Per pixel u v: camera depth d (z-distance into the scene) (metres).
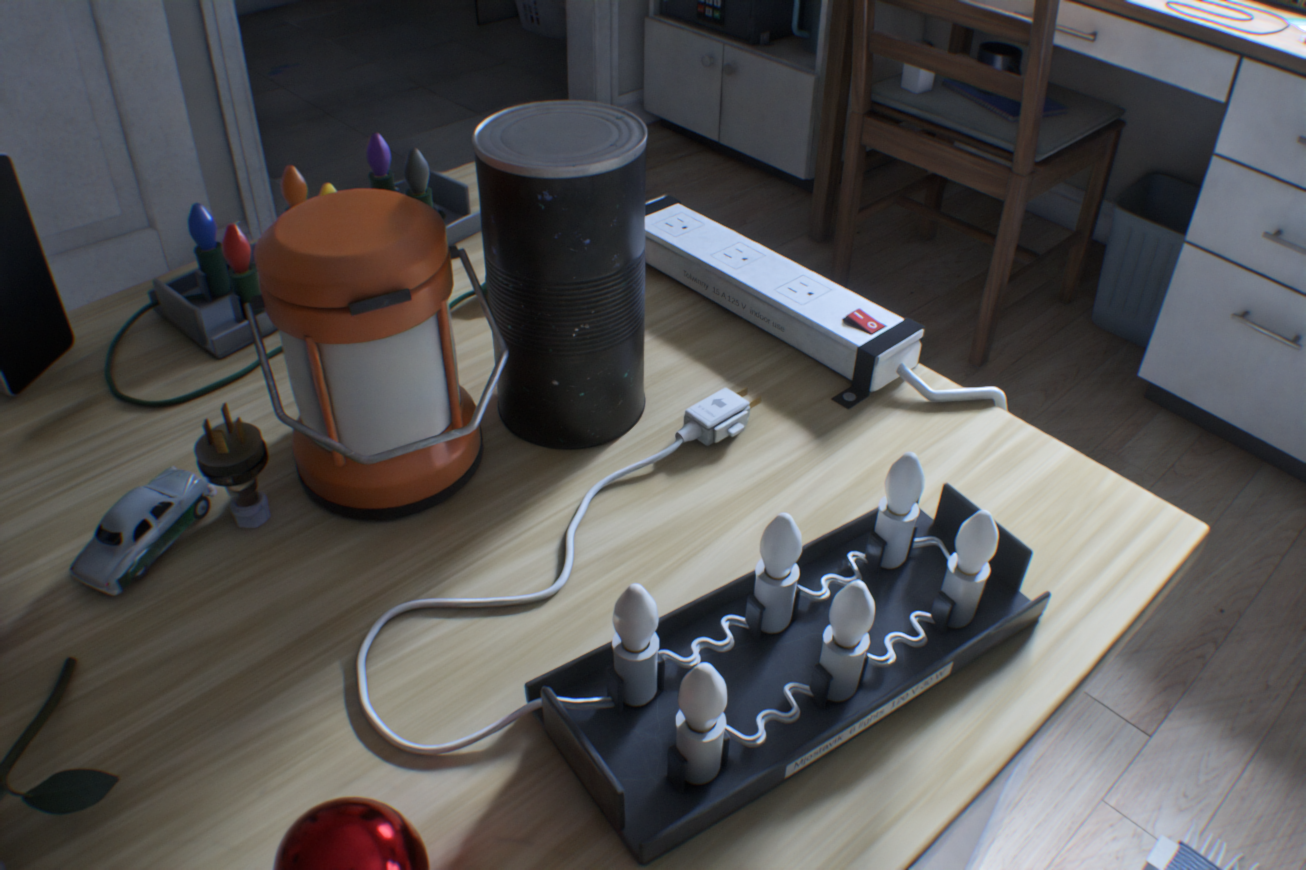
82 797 0.426
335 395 0.557
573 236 0.569
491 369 0.731
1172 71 1.593
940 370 2.022
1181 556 0.604
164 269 1.960
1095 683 1.424
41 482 0.620
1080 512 0.633
